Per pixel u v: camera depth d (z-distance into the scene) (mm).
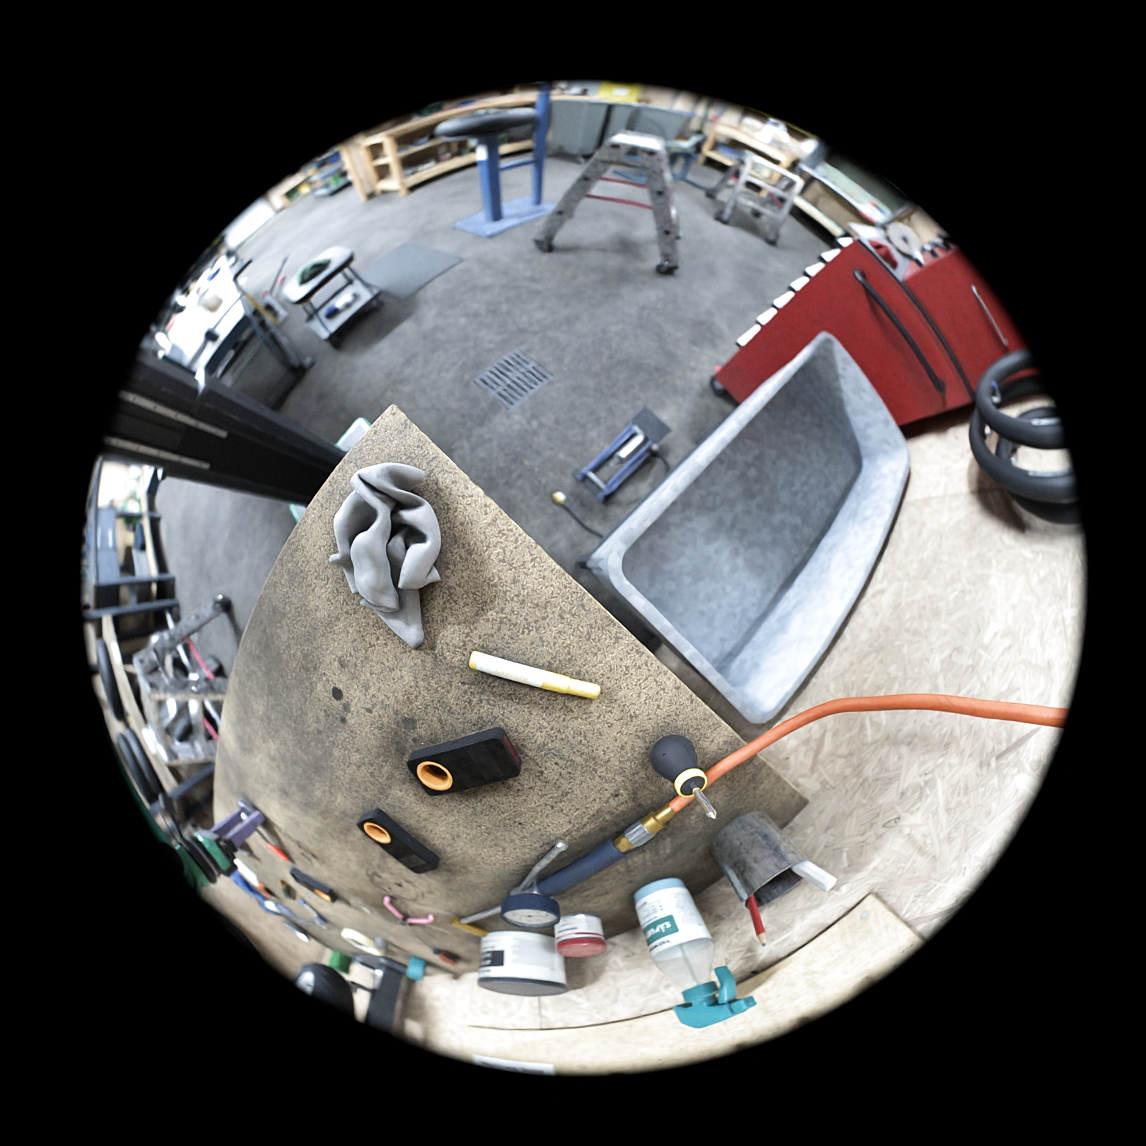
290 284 493
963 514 282
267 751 204
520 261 1017
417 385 1017
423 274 961
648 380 1112
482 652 229
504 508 1081
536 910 202
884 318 311
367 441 211
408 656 223
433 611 224
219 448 276
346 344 951
